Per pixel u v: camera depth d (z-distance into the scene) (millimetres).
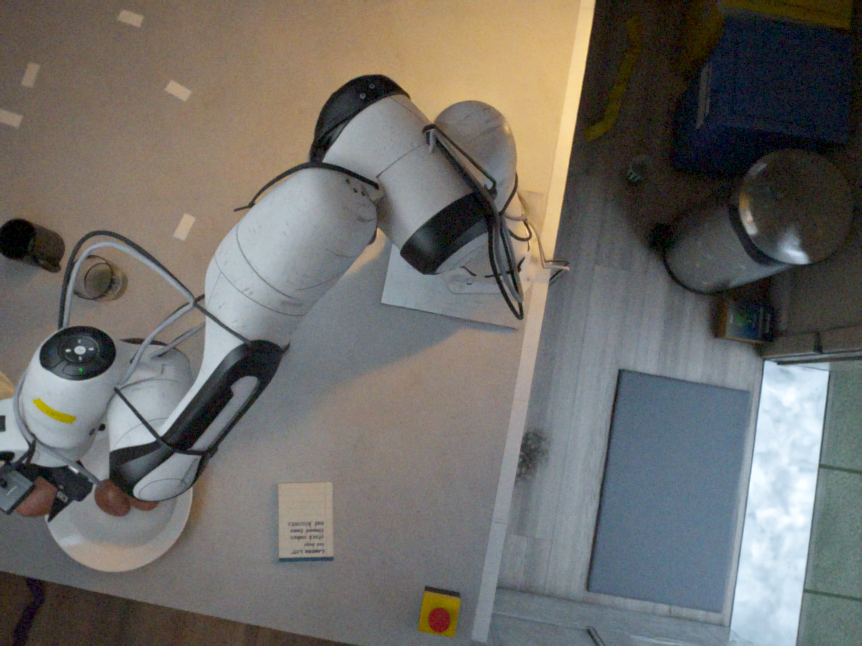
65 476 810
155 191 1359
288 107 1379
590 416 2202
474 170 691
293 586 1274
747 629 2122
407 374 1319
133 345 742
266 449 1302
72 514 1232
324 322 1330
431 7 1404
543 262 1317
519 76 1387
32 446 716
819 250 1651
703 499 2167
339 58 1391
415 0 1406
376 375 1318
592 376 2217
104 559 1208
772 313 2157
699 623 2103
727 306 2169
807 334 1951
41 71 1388
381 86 658
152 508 1224
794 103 1810
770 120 1811
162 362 757
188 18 1401
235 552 1281
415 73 1388
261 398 1313
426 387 1316
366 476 1297
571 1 1406
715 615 2132
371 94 650
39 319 1330
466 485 1295
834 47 1829
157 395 732
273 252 611
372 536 1284
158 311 1332
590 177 2292
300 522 1281
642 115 2317
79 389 673
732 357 2224
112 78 1386
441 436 1305
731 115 1813
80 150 1369
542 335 2232
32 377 675
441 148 644
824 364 1978
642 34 2350
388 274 1332
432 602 1219
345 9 1403
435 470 1298
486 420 1309
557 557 2152
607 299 2245
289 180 617
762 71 1821
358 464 1299
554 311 2241
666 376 2217
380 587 1274
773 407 2201
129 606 2133
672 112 2318
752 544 2151
